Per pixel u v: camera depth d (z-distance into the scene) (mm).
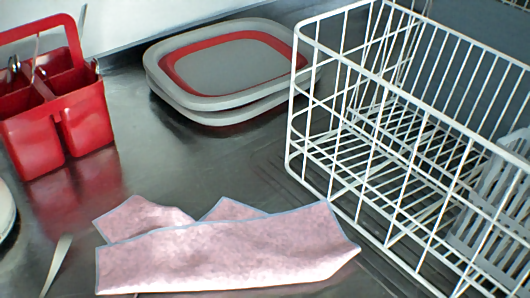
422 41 687
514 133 471
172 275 498
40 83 615
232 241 539
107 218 575
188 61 814
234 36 875
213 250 530
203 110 686
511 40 585
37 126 586
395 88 427
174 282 491
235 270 506
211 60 817
